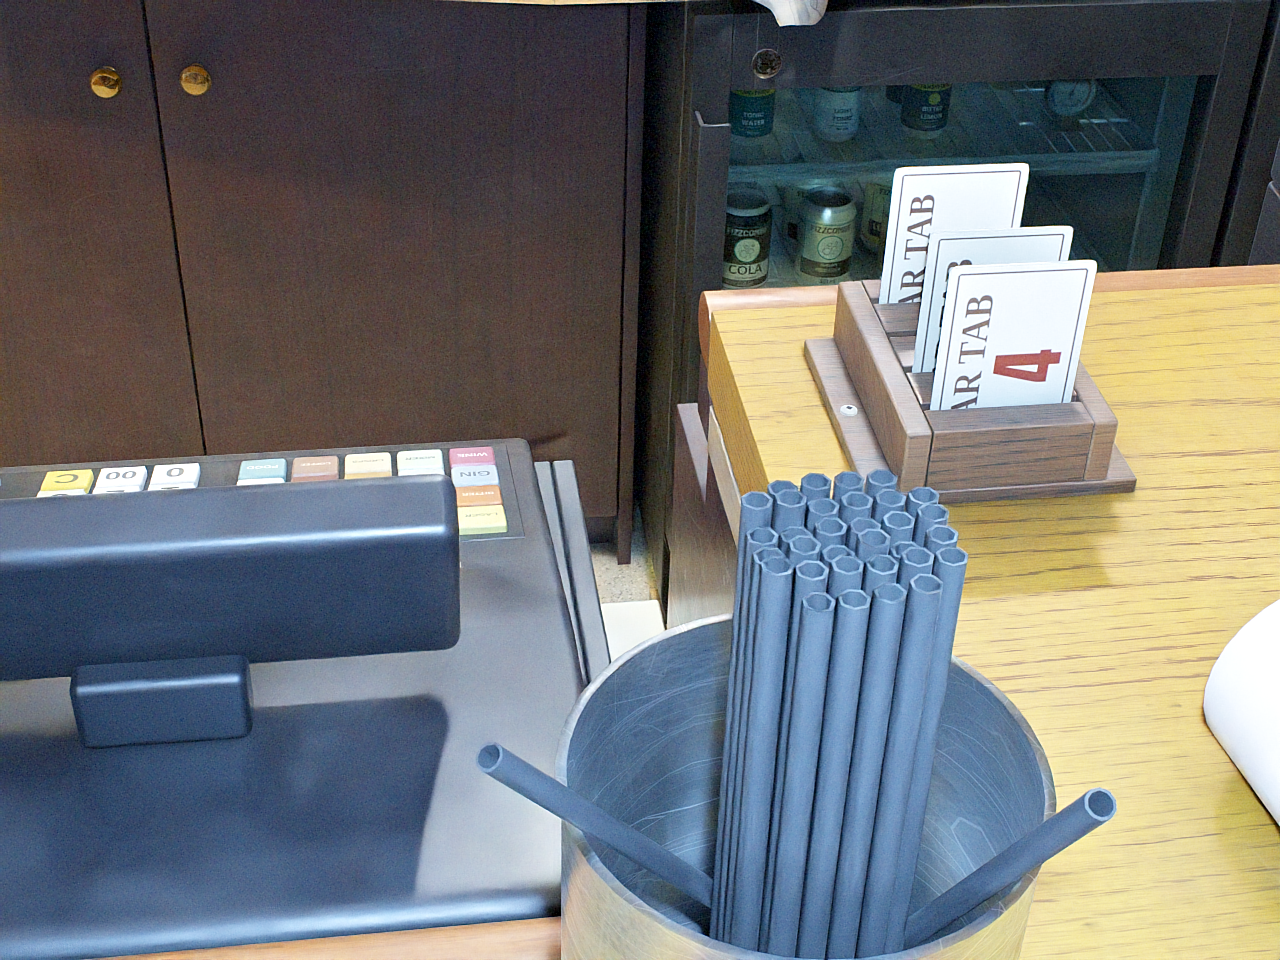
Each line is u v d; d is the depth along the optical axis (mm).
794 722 332
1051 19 1812
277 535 571
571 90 2016
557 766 385
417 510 579
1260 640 528
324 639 629
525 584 734
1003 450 666
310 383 2190
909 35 1801
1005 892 418
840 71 1814
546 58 1990
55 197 2004
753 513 333
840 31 1788
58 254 2045
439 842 597
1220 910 521
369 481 584
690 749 447
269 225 2060
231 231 2058
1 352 2107
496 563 752
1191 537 665
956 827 437
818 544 326
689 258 1899
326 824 603
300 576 587
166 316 2110
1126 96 2122
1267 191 910
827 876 356
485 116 2020
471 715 653
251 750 634
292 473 841
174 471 842
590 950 381
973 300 645
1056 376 670
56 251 2042
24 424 2168
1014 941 375
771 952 369
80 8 1886
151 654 624
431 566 592
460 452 862
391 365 2191
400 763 630
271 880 581
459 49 1970
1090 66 1849
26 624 594
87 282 2070
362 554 579
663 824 457
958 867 441
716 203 1840
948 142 2412
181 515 571
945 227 717
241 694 627
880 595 321
